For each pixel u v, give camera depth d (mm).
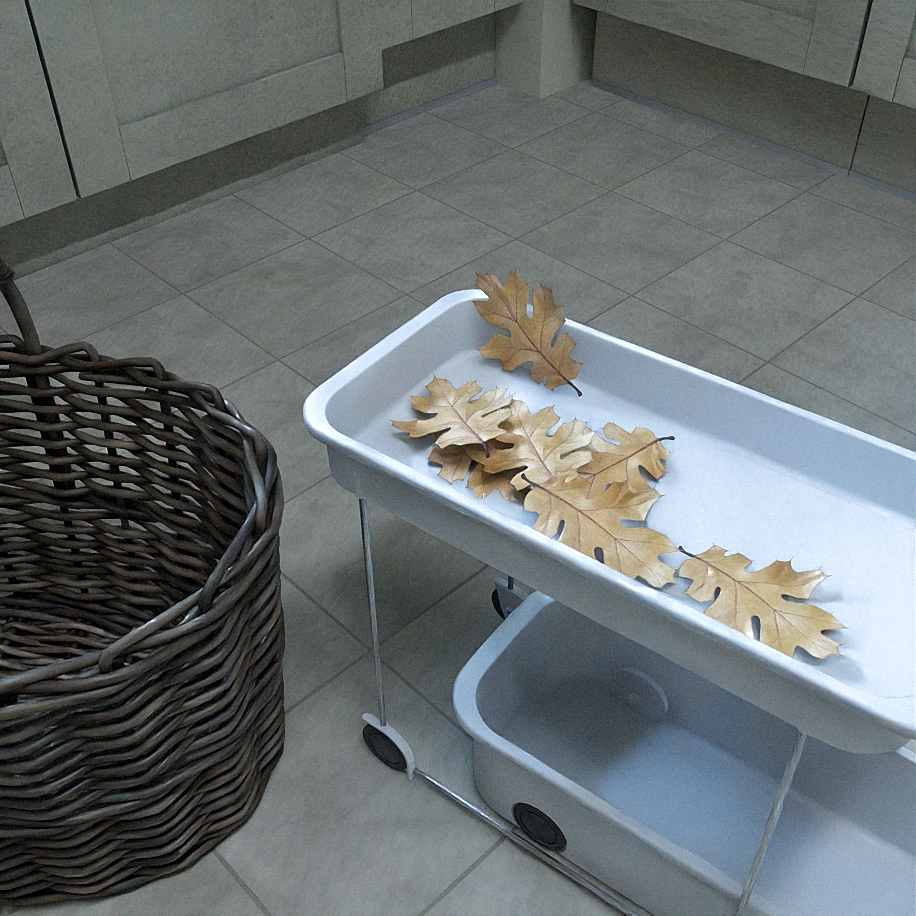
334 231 1449
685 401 667
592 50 1825
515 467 627
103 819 664
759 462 653
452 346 729
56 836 646
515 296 693
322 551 990
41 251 1364
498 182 1558
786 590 570
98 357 771
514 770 726
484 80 1820
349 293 1329
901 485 604
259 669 696
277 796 796
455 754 823
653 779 800
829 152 1566
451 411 662
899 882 737
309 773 811
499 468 630
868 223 1459
